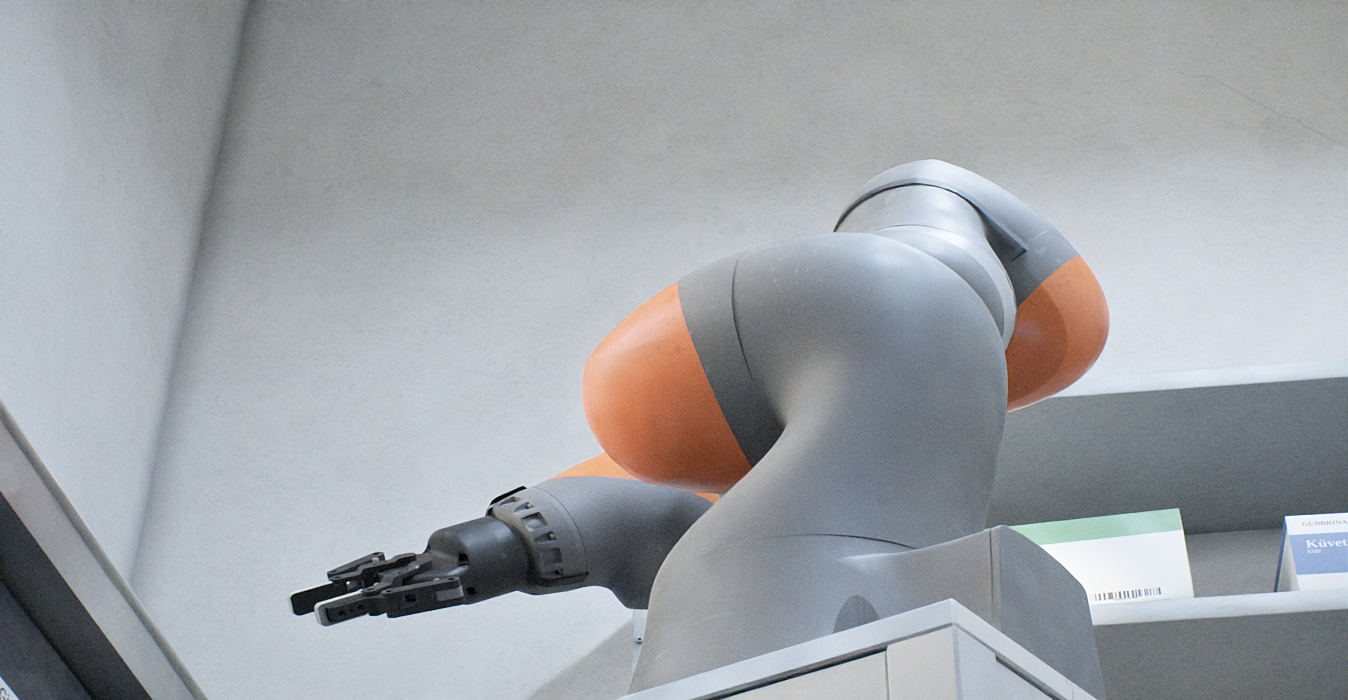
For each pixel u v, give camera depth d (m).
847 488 1.308
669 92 3.633
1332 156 3.358
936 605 1.051
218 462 3.238
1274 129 3.410
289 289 3.449
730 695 1.094
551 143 3.589
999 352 1.421
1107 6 3.639
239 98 3.758
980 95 3.538
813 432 1.339
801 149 3.509
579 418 3.207
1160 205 3.336
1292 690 2.584
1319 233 3.260
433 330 3.355
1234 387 2.668
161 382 3.312
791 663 1.078
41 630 1.105
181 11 3.563
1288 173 3.346
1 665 1.045
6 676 1.049
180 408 3.316
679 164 3.521
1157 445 2.763
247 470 3.221
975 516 1.357
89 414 3.032
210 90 3.666
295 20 3.875
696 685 1.103
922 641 1.044
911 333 1.377
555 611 2.993
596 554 2.006
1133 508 2.873
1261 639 2.493
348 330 3.377
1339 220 3.272
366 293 3.423
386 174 3.590
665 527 2.018
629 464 1.466
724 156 3.520
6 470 1.017
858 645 1.063
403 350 3.336
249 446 3.251
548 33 3.767
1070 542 2.595
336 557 3.098
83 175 3.098
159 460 3.254
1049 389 1.838
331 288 3.439
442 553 1.994
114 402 3.125
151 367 3.279
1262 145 3.391
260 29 3.871
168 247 3.400
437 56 3.764
